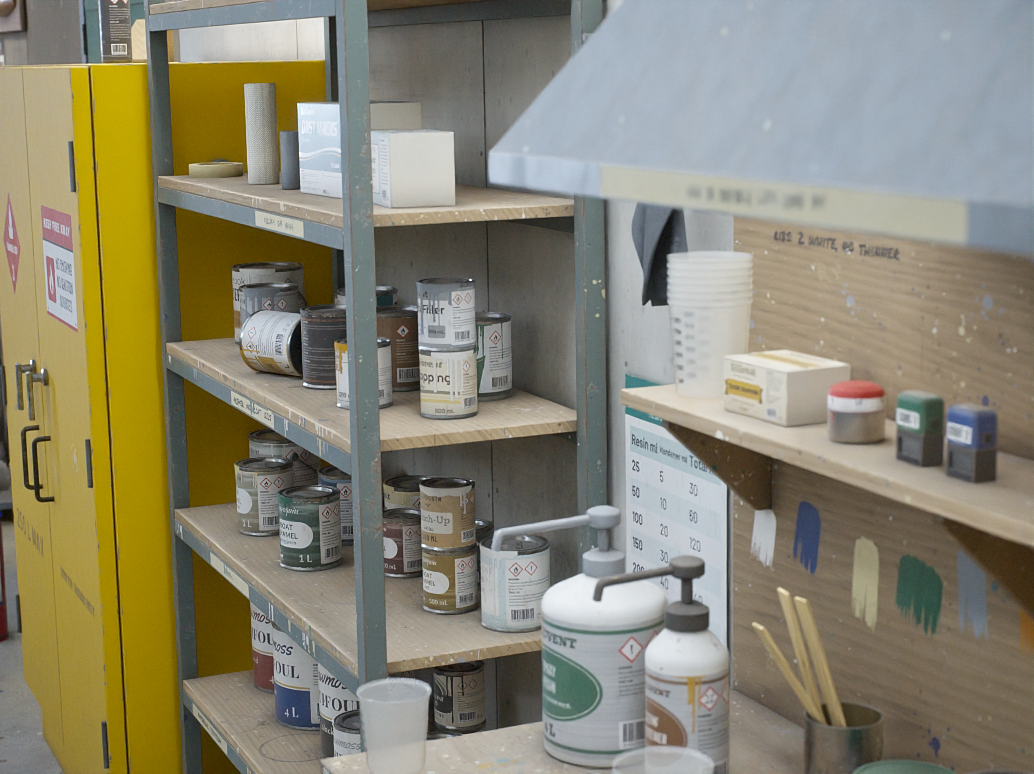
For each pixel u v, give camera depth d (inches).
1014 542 74.55
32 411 167.18
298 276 146.46
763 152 54.33
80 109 147.08
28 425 178.99
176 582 152.34
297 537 131.64
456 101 132.35
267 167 134.28
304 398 123.26
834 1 53.83
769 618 97.17
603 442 113.93
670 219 99.64
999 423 78.68
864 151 49.90
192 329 153.10
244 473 141.47
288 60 153.13
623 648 89.25
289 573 131.58
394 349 124.53
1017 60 45.59
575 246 112.54
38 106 159.93
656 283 101.79
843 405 80.49
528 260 123.43
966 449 73.14
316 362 126.24
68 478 161.92
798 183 52.05
